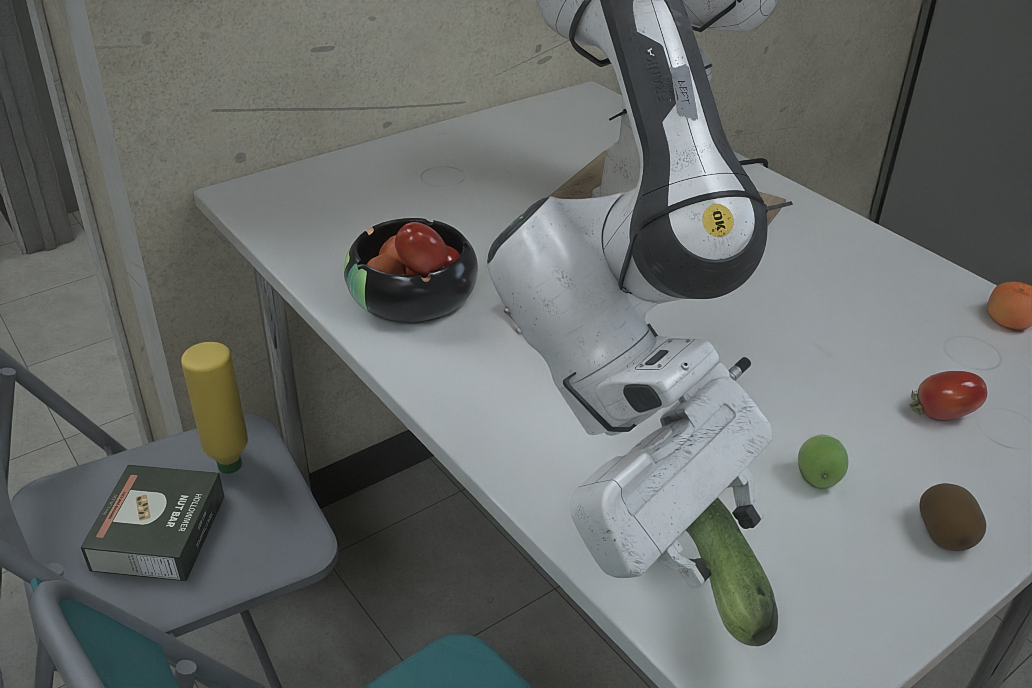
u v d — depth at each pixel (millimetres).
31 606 745
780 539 903
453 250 1165
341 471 1909
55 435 2075
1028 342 1163
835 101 2303
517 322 775
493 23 1602
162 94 1327
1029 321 1162
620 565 741
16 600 1723
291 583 1231
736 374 852
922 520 925
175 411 1627
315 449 1841
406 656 1657
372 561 1822
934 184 2441
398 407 1051
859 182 2553
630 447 999
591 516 745
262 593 1217
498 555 1842
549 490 948
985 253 2390
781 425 1032
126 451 1409
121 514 1251
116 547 1207
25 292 2507
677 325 1174
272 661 1640
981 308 1219
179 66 1322
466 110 1658
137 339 1690
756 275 1267
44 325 2393
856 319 1193
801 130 2278
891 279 1268
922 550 894
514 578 1798
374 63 1505
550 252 744
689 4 1121
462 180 1460
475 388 1070
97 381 2224
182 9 1285
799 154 2322
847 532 911
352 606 1738
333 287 1222
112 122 1304
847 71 2273
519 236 746
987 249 2381
